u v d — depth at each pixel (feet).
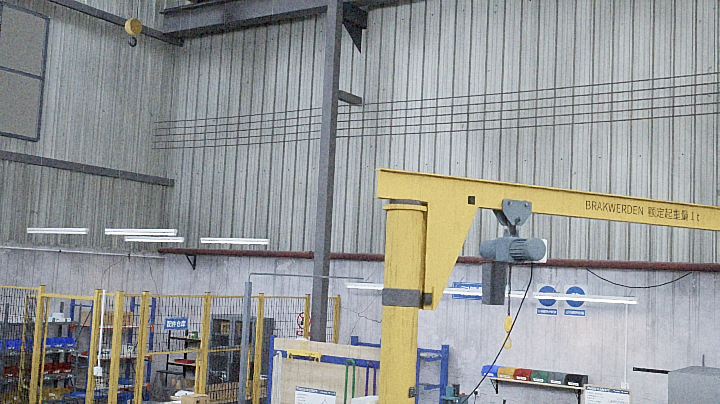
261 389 34.860
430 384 34.902
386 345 18.392
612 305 32.476
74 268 41.251
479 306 35.548
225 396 33.430
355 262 39.245
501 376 33.872
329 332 38.929
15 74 38.851
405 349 18.287
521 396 34.117
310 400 23.302
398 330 18.305
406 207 18.460
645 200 22.202
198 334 44.236
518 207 20.096
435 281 18.940
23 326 33.375
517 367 34.338
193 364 42.867
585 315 33.005
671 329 31.187
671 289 31.334
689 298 30.951
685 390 22.867
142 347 29.470
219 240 38.682
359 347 22.599
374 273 38.606
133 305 43.979
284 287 41.404
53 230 36.575
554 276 33.874
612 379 32.185
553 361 33.534
